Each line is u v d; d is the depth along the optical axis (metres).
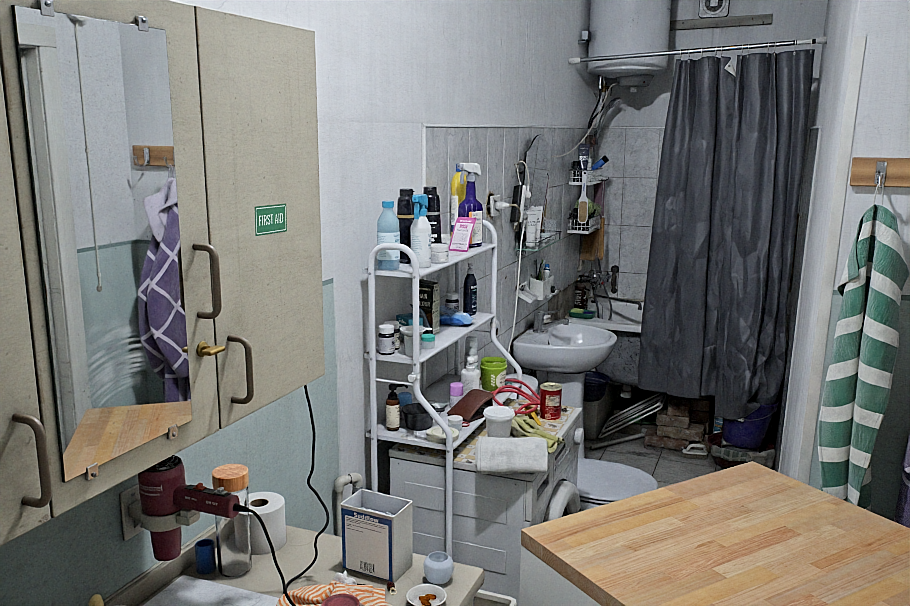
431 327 2.587
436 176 2.781
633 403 5.343
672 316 4.385
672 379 4.401
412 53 2.545
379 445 2.570
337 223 2.204
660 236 4.305
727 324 4.249
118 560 1.550
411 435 2.413
